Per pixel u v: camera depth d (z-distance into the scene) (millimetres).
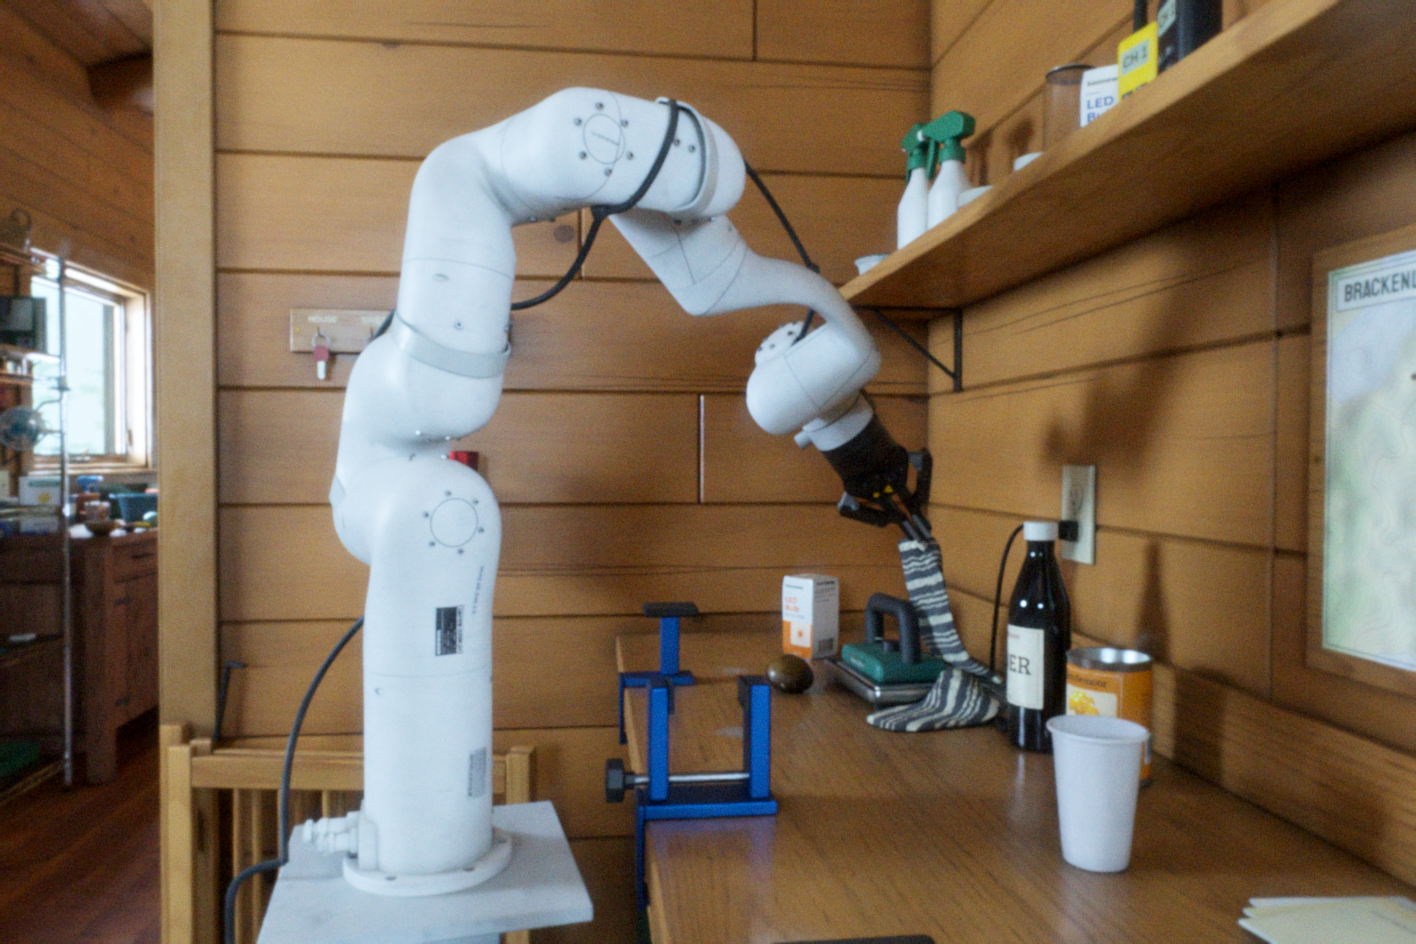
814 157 1661
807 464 1670
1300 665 807
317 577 1578
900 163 1679
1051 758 966
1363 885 681
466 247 728
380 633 718
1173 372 984
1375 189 731
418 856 716
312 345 1554
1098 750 691
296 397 1569
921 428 1693
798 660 1237
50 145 4254
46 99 4224
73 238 4445
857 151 1669
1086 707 890
